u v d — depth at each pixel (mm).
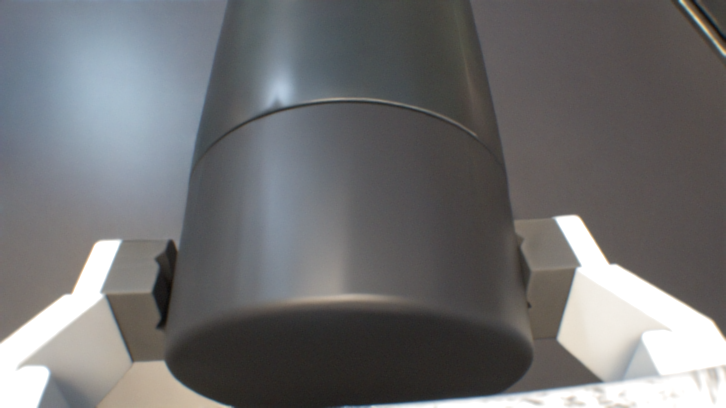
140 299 93
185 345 84
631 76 598
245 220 83
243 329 78
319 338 81
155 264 98
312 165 85
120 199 527
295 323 76
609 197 556
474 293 79
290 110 92
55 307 88
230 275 79
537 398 64
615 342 92
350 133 88
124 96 557
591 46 605
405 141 88
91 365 91
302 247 77
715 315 527
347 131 88
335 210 80
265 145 90
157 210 526
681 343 78
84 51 570
